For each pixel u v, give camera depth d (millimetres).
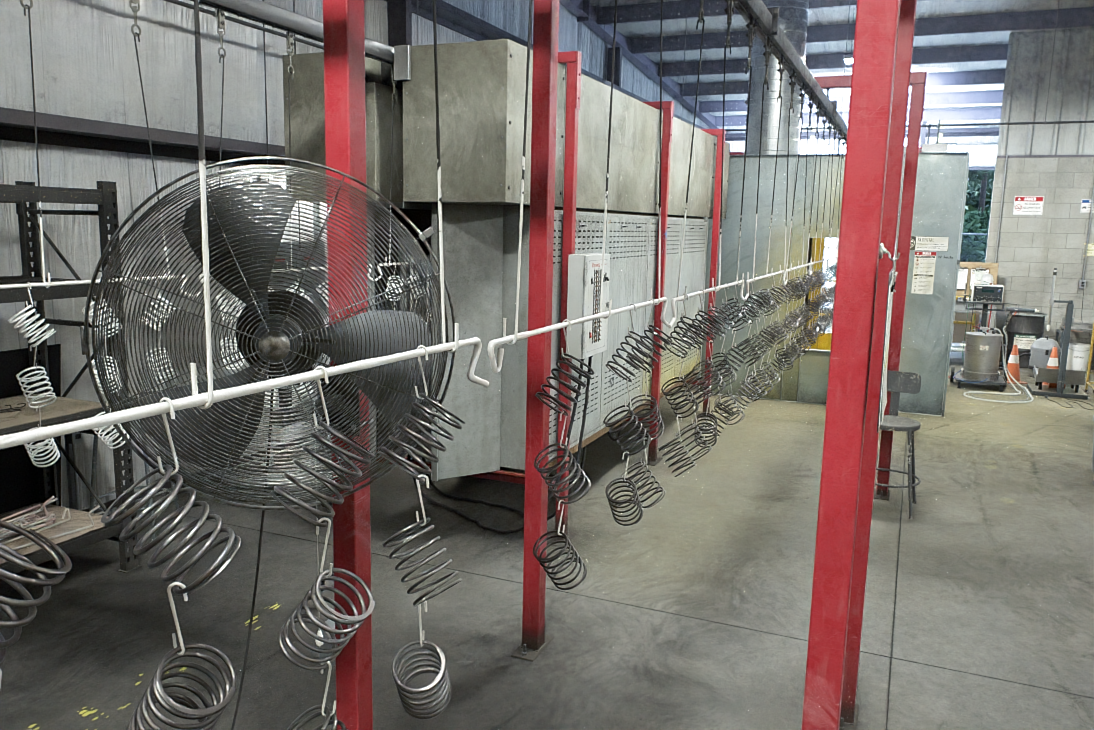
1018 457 7015
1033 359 11315
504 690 3343
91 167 5002
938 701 3330
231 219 1845
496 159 4060
